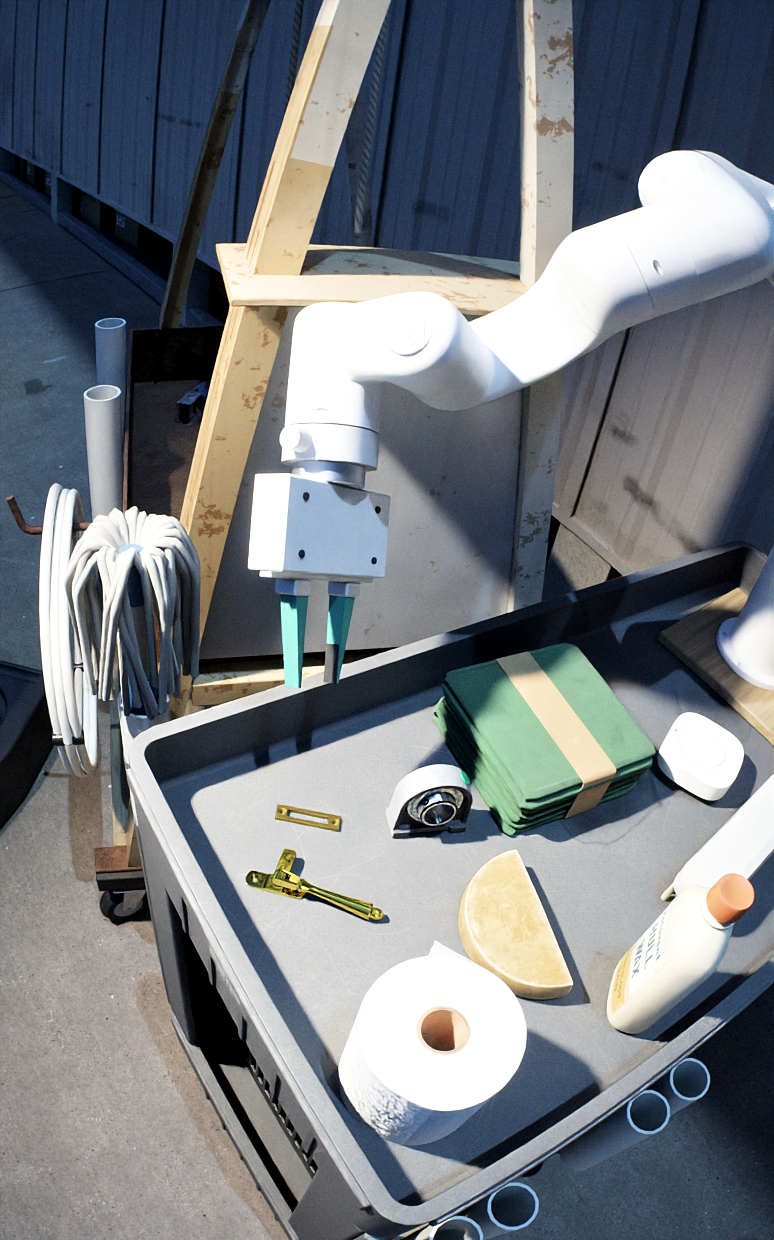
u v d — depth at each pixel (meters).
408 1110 0.462
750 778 0.809
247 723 0.738
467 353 0.563
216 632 1.028
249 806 0.731
